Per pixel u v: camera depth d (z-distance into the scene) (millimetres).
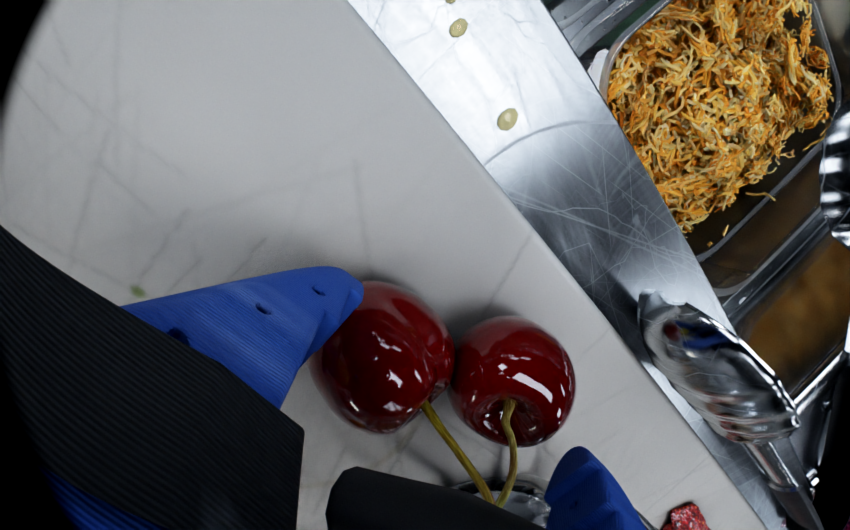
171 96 64
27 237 63
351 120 73
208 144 68
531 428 78
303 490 97
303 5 65
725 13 199
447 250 86
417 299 74
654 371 136
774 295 206
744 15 200
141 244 70
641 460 127
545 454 114
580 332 103
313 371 67
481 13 86
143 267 71
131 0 58
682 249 122
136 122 64
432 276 87
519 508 112
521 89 94
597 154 104
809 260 205
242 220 74
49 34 55
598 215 110
